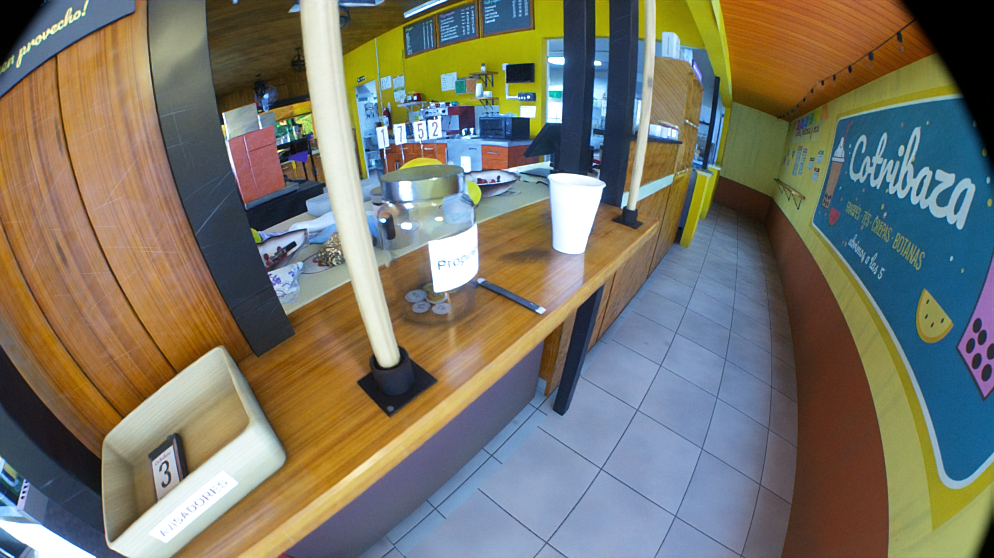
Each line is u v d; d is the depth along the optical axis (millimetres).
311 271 491
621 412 1379
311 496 207
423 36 2807
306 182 1708
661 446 1215
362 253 195
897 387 376
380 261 498
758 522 832
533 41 2145
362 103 4796
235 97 3562
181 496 144
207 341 281
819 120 1331
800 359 1419
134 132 119
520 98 2648
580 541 954
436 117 3199
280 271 435
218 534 169
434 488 1110
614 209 701
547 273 447
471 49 2607
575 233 465
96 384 168
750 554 741
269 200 1455
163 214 185
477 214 655
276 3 1168
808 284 1594
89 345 153
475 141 2810
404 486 925
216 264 246
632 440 1258
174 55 99
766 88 1771
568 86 562
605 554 901
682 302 2058
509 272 451
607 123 606
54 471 76
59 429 100
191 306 250
